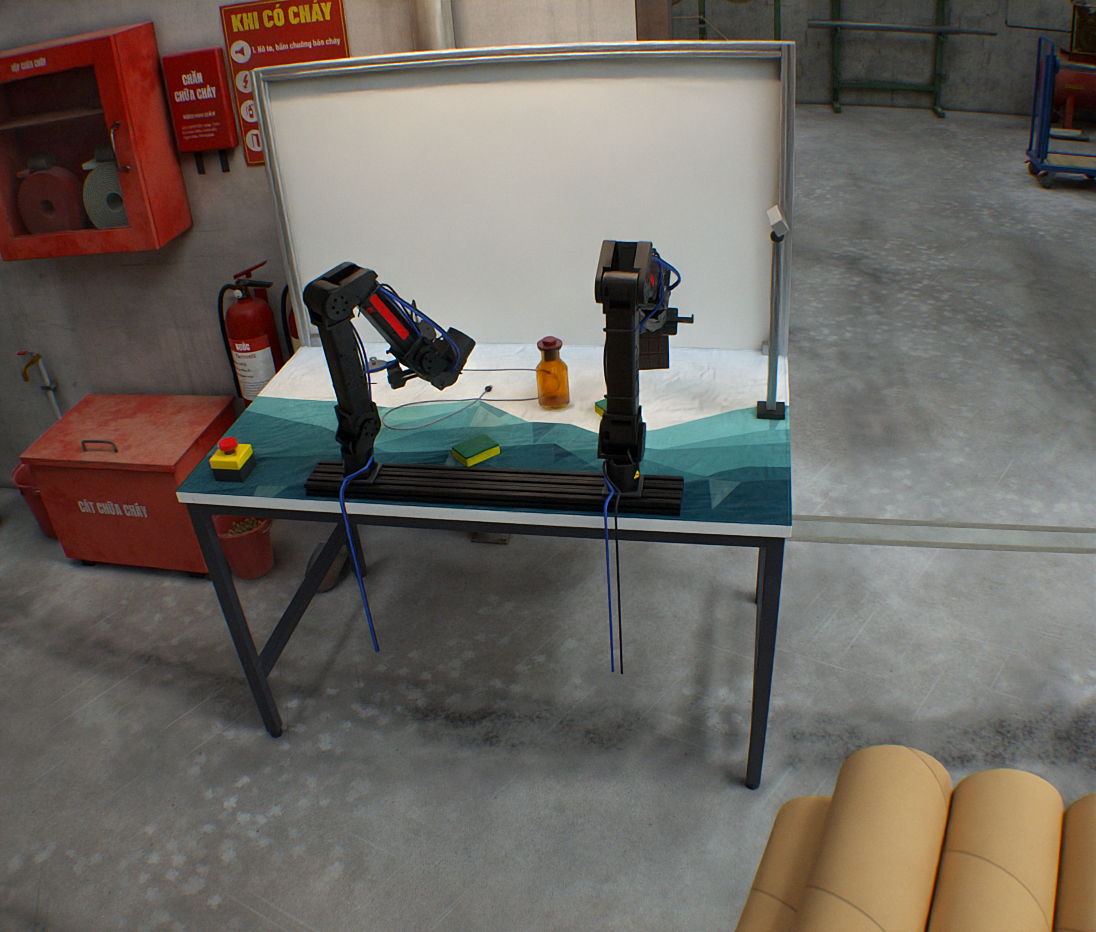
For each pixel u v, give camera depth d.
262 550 2.912
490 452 1.985
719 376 2.218
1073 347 3.891
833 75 7.778
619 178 2.151
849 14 7.518
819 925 0.471
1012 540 2.832
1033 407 3.489
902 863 0.492
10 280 2.968
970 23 7.322
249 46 2.395
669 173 2.122
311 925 1.914
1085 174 5.678
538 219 2.242
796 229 5.251
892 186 5.888
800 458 3.306
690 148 2.081
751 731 2.048
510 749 2.318
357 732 2.391
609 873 1.995
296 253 2.396
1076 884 0.474
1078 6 6.700
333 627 2.738
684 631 2.629
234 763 2.315
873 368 3.823
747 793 2.147
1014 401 3.535
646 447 1.982
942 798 0.540
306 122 2.204
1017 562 2.742
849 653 2.500
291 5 2.315
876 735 2.252
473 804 2.181
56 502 2.893
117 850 2.083
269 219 2.681
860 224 5.286
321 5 2.304
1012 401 3.536
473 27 2.282
